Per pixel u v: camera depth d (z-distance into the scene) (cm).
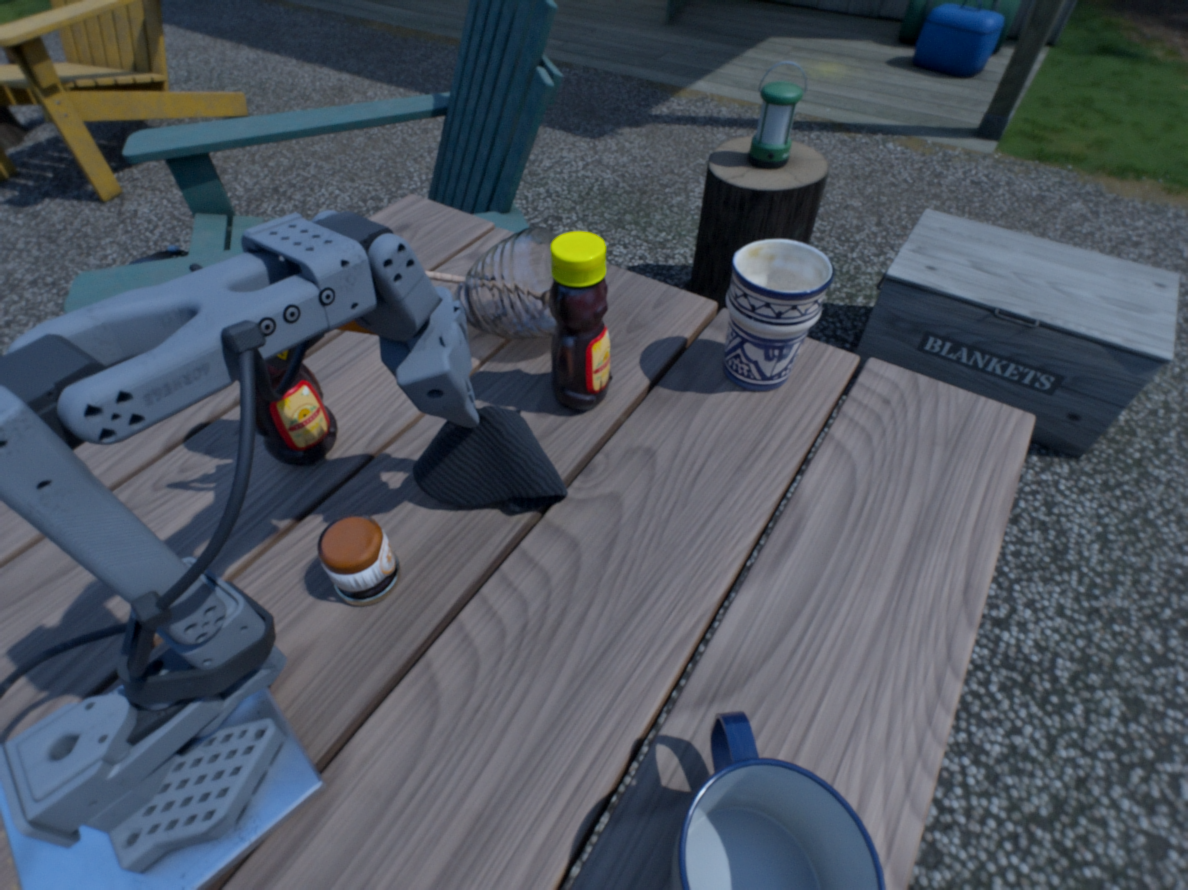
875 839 33.8
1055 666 115.8
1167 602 123.9
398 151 266.4
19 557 46.5
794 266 54.0
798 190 152.7
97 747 29.5
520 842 34.0
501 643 41.5
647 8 402.4
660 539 46.8
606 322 64.2
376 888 32.7
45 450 20.5
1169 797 101.2
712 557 45.7
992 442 52.6
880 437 53.2
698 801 28.1
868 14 379.9
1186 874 94.4
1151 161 251.0
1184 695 111.9
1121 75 314.0
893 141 266.2
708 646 41.2
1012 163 251.1
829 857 31.0
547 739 37.5
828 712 38.3
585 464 53.4
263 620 35.0
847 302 191.0
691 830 34.0
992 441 52.7
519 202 235.4
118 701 31.0
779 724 37.8
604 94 306.0
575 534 47.2
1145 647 117.8
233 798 33.0
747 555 46.4
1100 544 132.9
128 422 21.9
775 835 33.8
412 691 39.5
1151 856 96.0
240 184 248.2
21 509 20.8
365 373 59.6
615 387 57.8
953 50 308.4
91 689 40.0
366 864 33.4
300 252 26.8
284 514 48.8
